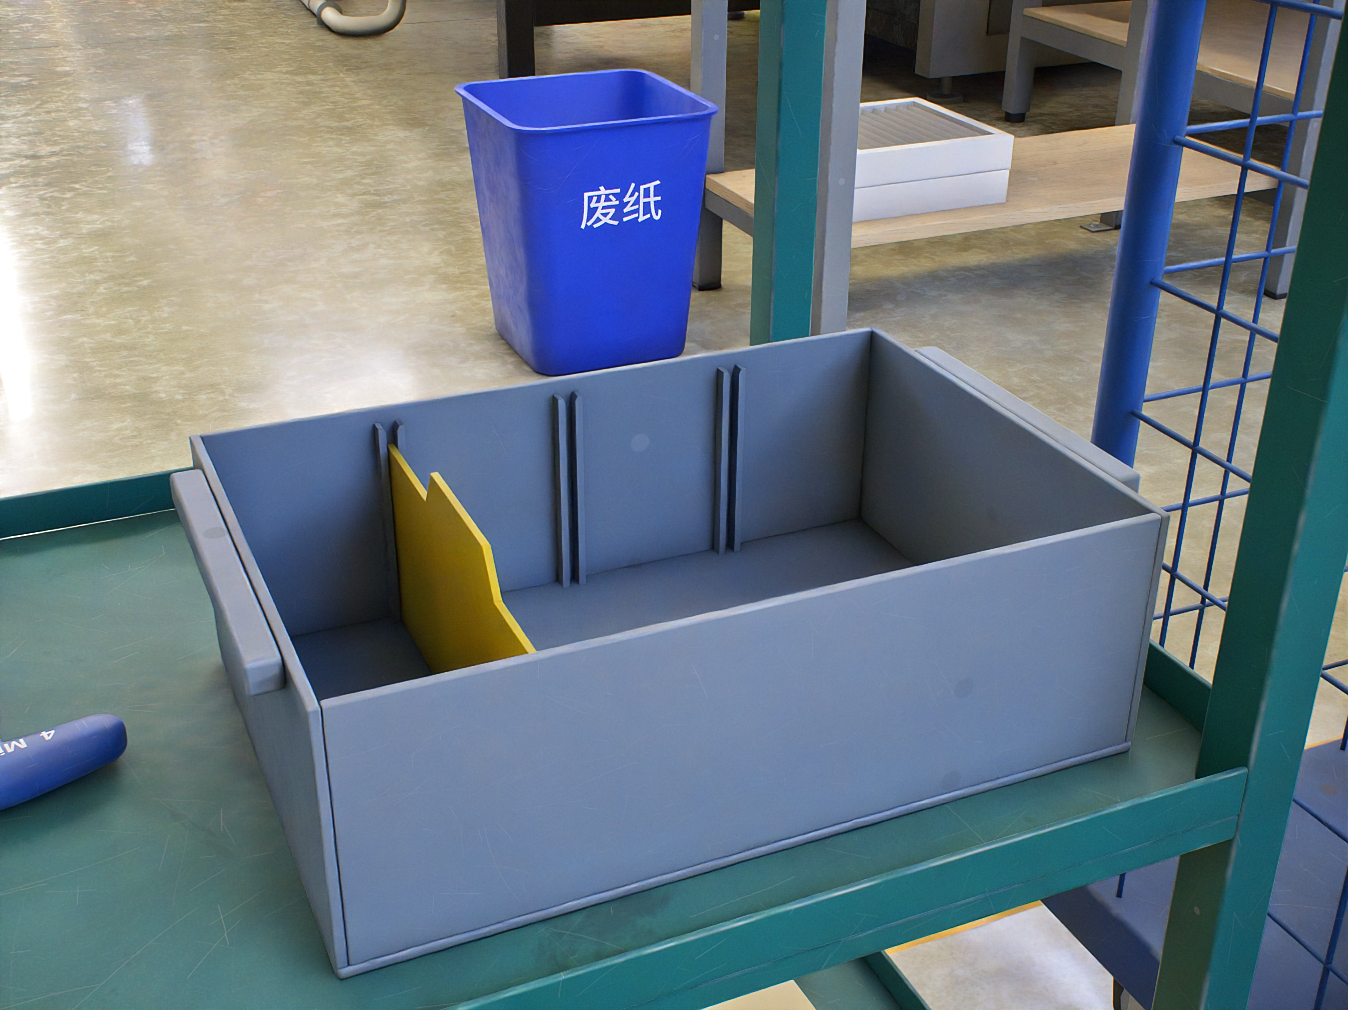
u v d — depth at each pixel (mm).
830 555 725
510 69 3269
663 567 714
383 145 3197
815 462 732
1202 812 559
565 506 679
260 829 557
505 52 3259
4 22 4258
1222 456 1935
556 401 659
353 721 454
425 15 4428
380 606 670
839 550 729
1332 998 906
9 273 2491
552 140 1969
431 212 2800
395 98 3555
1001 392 651
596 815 506
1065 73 3828
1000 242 2672
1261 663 544
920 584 522
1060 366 2188
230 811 566
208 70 3783
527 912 512
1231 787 560
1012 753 575
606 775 501
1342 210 477
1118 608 565
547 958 502
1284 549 524
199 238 2657
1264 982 916
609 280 2098
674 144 2040
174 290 2431
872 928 514
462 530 550
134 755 595
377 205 2834
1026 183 2335
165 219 2747
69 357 2188
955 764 565
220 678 641
